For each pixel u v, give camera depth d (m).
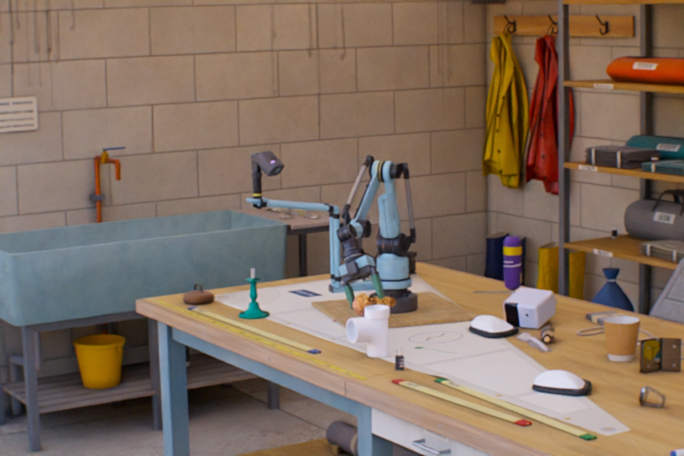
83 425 6.276
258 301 4.909
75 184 6.516
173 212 6.796
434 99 7.525
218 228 6.834
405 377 3.871
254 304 4.663
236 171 6.951
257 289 5.117
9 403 6.458
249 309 4.666
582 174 7.117
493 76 7.431
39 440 5.903
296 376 4.069
